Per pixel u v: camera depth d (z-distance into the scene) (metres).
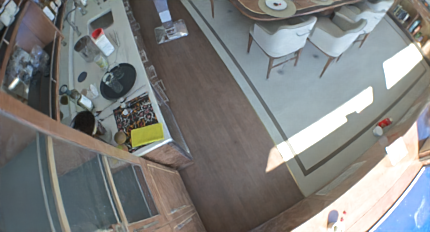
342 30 1.794
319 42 1.749
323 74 2.144
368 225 0.944
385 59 2.186
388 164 1.067
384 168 1.062
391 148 1.079
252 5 1.605
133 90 1.163
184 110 2.100
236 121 2.014
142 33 2.595
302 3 1.598
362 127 1.876
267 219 1.655
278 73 2.180
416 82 2.019
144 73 1.201
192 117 2.065
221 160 1.886
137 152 1.020
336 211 1.012
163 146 1.087
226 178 1.822
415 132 1.115
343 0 1.623
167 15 2.207
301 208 1.365
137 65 1.232
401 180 1.009
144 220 0.674
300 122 1.959
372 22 1.644
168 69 2.310
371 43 2.298
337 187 1.290
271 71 2.198
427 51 1.991
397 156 1.052
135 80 1.160
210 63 2.293
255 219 1.665
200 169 1.869
